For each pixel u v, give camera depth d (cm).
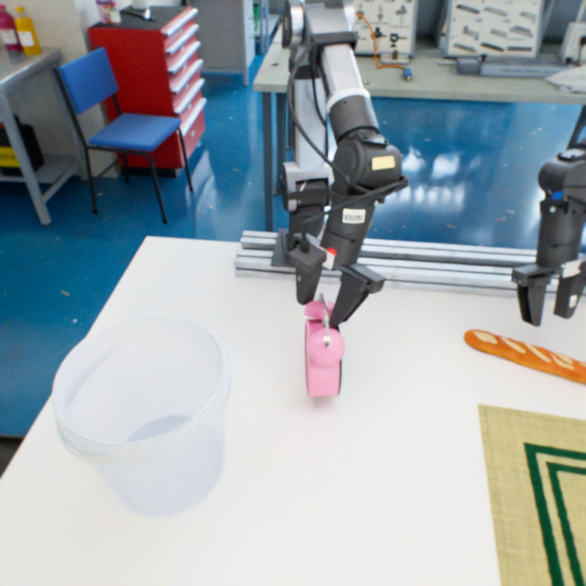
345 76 63.0
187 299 91.8
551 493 63.2
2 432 174.3
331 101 61.9
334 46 64.2
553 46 264.5
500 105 440.2
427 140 377.7
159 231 275.1
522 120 412.6
